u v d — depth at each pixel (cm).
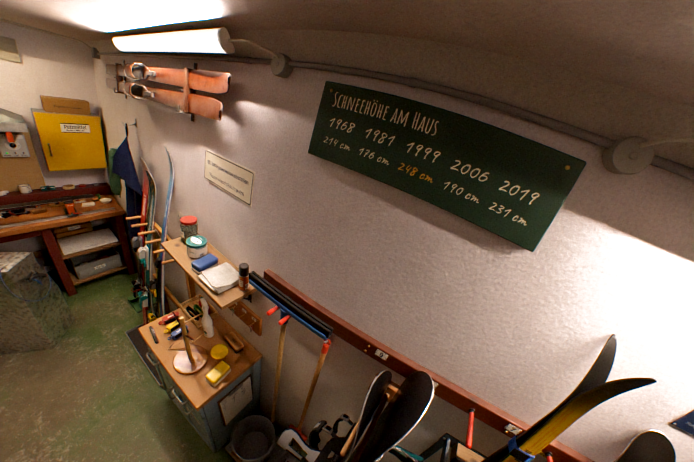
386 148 56.9
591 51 24.8
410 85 49.7
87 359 141.6
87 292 186.9
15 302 113.3
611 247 40.2
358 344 78.0
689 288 34.8
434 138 50.9
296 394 117.8
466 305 59.4
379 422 70.5
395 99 52.3
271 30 56.7
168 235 147.4
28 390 113.0
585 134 36.4
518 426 57.3
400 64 49.4
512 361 56.7
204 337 117.9
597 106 33.8
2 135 129.7
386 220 64.3
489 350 59.2
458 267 58.1
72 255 169.3
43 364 127.4
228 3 43.0
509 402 59.9
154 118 118.5
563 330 48.6
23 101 135.2
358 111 57.4
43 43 131.2
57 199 151.5
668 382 39.5
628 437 45.8
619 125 33.7
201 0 43.2
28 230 135.1
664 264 36.1
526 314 52.2
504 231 48.8
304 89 65.1
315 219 75.8
